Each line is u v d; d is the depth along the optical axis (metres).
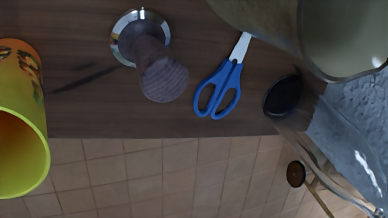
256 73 0.372
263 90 0.389
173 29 0.317
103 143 1.624
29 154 0.240
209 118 0.389
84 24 0.291
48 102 0.323
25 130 0.266
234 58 0.349
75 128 0.348
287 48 0.179
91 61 0.313
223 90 0.364
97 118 0.349
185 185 1.951
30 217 1.782
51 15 0.278
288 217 2.582
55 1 0.272
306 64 0.159
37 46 0.290
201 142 1.792
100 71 0.321
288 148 2.042
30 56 0.267
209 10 0.316
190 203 2.062
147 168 1.791
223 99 0.380
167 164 1.814
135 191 1.867
